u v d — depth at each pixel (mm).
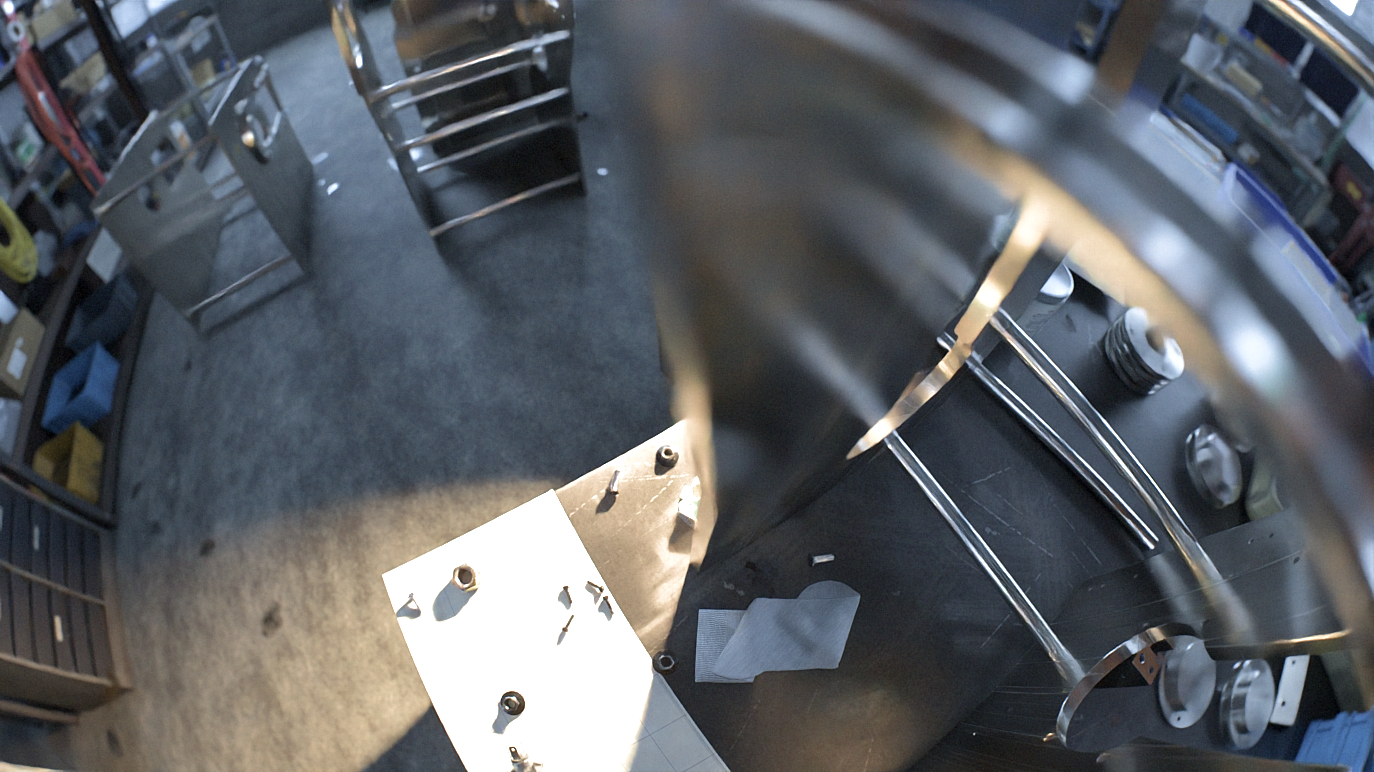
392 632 916
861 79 66
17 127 1620
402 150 1368
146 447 1107
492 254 1697
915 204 108
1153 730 310
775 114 63
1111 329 708
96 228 1155
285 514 1063
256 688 737
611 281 1617
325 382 1345
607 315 1529
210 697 672
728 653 451
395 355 1419
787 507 444
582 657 455
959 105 68
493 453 1235
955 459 602
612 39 53
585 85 2535
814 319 125
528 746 385
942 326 231
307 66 3282
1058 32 85
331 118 2506
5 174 606
